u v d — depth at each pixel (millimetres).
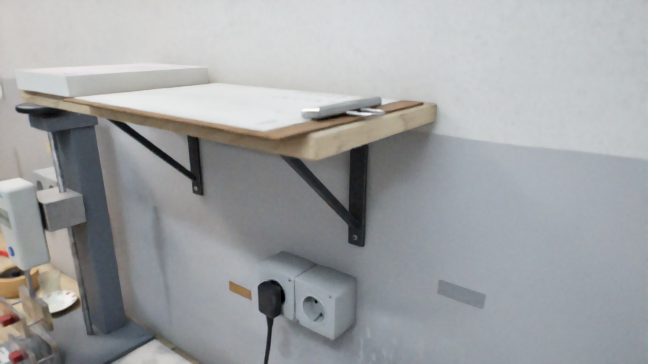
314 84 601
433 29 485
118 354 971
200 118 384
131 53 842
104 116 520
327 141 352
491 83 463
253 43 649
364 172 580
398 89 528
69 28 958
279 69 632
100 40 896
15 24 1114
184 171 782
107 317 1026
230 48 680
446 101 497
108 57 894
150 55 808
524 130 455
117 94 538
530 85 441
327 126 359
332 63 575
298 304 652
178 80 656
